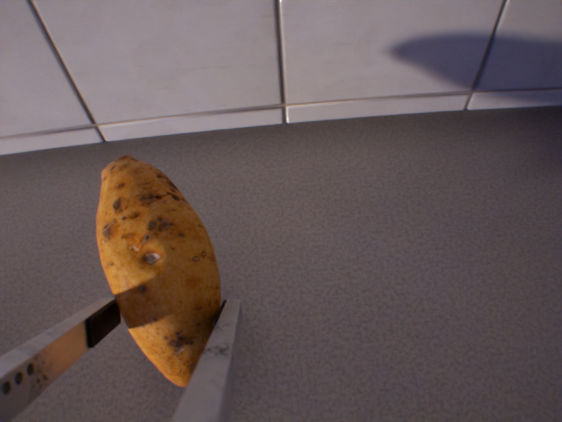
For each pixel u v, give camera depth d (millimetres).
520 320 229
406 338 228
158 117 319
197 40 263
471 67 294
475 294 240
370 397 211
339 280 251
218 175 304
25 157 329
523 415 199
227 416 112
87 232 282
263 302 246
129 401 216
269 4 246
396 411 206
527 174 289
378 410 207
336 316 238
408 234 267
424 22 262
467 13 257
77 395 218
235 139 324
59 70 271
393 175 295
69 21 242
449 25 264
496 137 311
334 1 247
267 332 235
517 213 271
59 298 253
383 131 320
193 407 96
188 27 255
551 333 222
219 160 313
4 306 252
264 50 274
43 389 127
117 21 246
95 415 212
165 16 247
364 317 237
